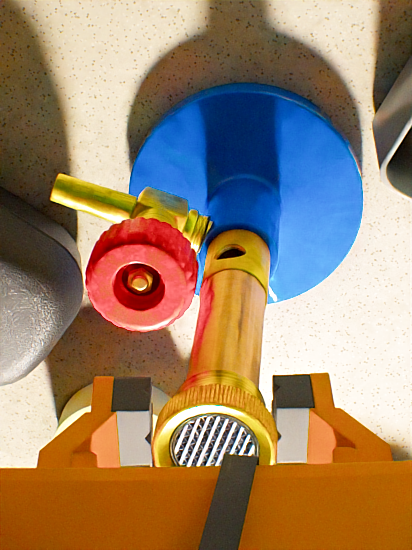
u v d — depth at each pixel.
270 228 0.373
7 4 0.398
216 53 0.401
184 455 0.276
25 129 0.419
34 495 0.240
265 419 0.270
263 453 0.273
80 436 0.270
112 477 0.245
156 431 0.271
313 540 0.228
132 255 0.328
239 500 0.232
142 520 0.233
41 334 0.404
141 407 0.281
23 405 0.473
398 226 0.424
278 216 0.393
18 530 0.231
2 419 0.477
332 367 0.453
